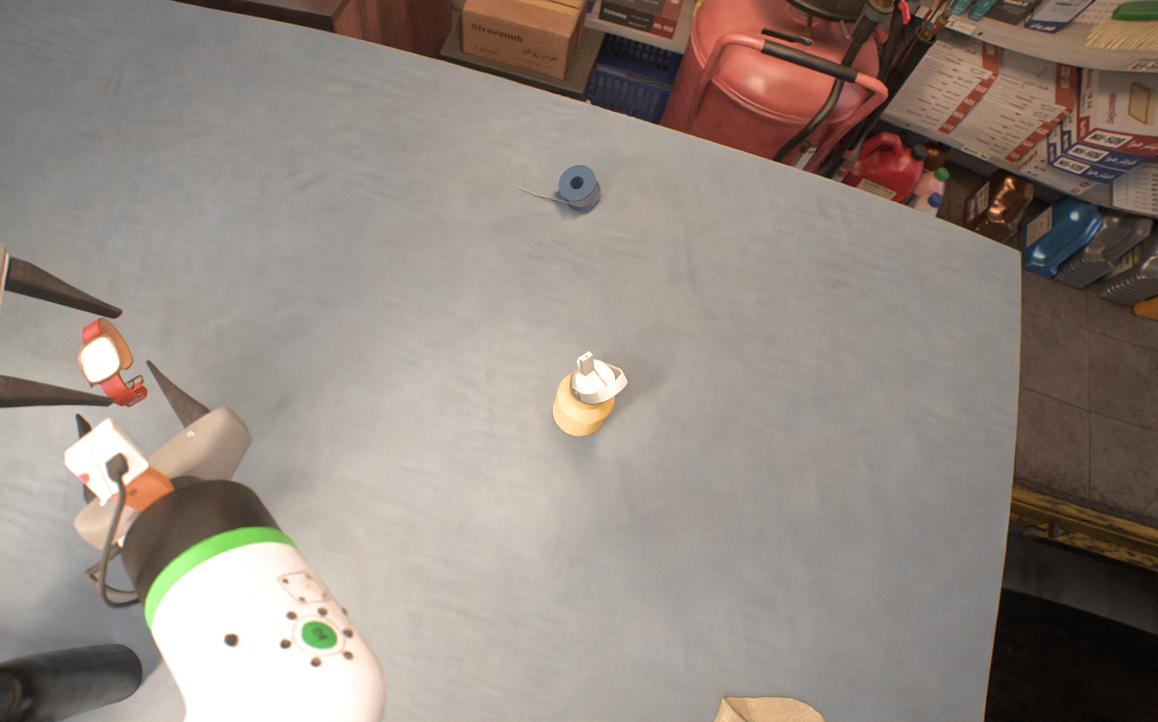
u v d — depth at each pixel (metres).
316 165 0.950
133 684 0.688
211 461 0.462
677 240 0.959
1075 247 1.861
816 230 0.985
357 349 0.862
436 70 1.025
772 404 0.886
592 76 2.143
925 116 1.778
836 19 1.127
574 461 0.837
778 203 0.995
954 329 0.950
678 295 0.929
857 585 0.814
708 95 1.354
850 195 1.012
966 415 0.905
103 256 0.876
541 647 0.761
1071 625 3.110
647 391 0.877
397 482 0.810
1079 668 3.143
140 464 0.382
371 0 1.393
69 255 0.872
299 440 0.817
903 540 0.838
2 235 0.874
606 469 0.837
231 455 0.479
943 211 2.095
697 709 0.752
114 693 0.652
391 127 0.982
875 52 1.297
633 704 0.749
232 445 0.479
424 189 0.951
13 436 0.783
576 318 0.904
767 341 0.916
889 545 0.834
